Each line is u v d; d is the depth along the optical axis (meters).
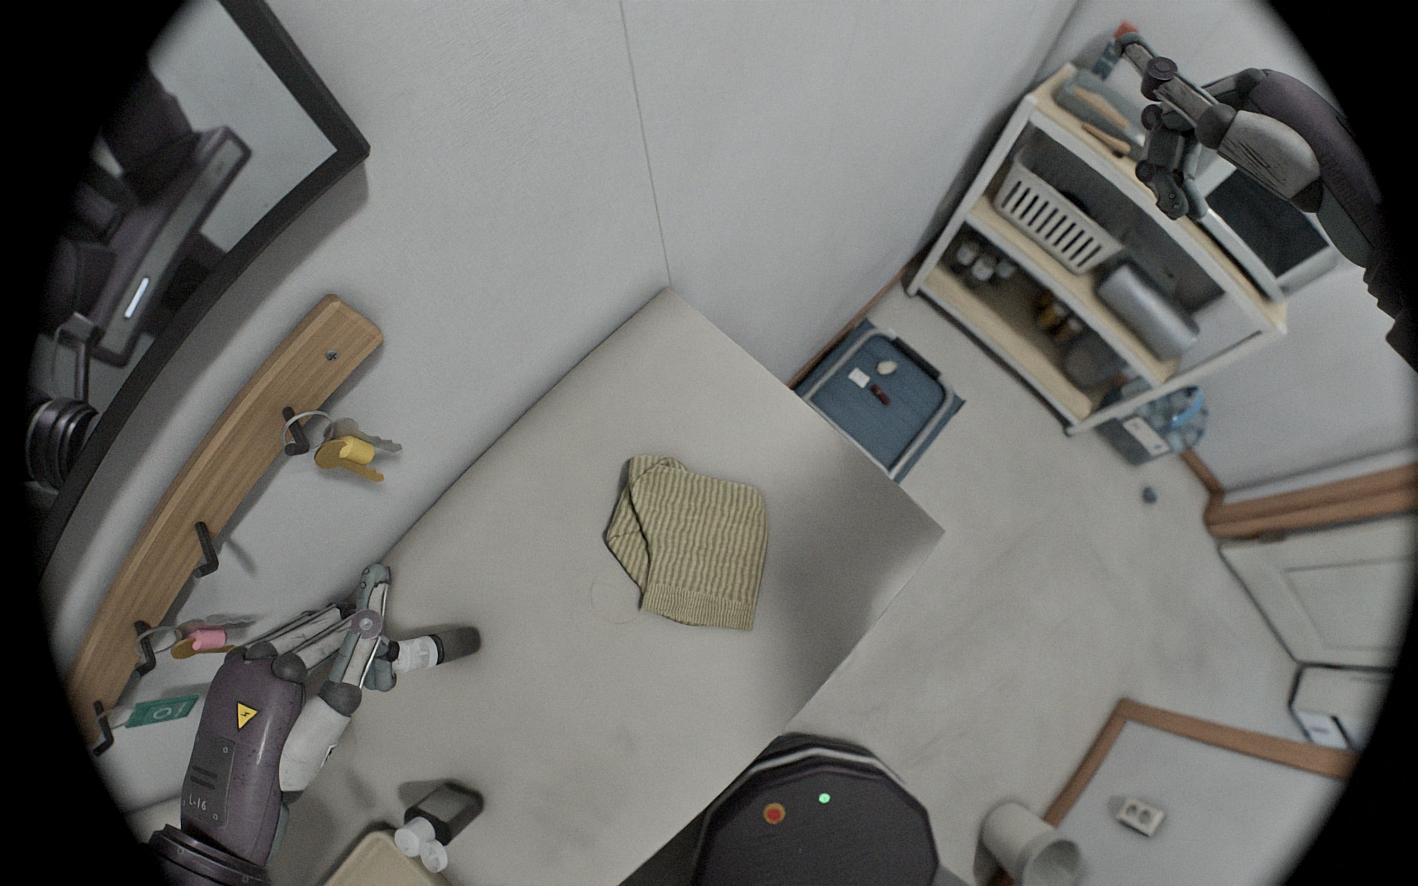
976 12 0.415
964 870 0.960
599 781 0.297
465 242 0.216
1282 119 0.093
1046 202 0.955
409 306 0.215
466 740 0.301
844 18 0.286
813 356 1.298
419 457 0.305
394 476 0.294
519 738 0.304
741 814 0.818
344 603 0.211
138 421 0.115
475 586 0.336
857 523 0.353
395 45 0.117
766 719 0.312
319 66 0.102
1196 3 0.461
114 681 0.133
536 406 0.379
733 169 0.354
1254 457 1.033
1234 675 1.075
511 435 0.371
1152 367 0.915
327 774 0.283
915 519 0.354
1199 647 1.114
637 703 0.314
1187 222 0.633
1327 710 0.834
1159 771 0.789
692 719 0.311
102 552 0.118
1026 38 0.612
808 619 0.333
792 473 0.364
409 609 0.329
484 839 0.278
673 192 0.321
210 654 0.215
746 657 0.325
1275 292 0.556
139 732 0.171
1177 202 0.167
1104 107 0.657
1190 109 0.125
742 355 0.393
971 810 1.014
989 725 1.083
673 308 0.406
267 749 0.125
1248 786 0.547
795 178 0.444
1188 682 1.083
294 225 0.135
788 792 0.832
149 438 0.123
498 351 0.301
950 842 0.989
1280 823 0.426
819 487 0.361
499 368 0.314
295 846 0.258
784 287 0.674
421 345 0.240
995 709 1.096
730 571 0.333
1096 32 0.672
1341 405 0.688
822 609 0.335
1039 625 1.159
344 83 0.113
